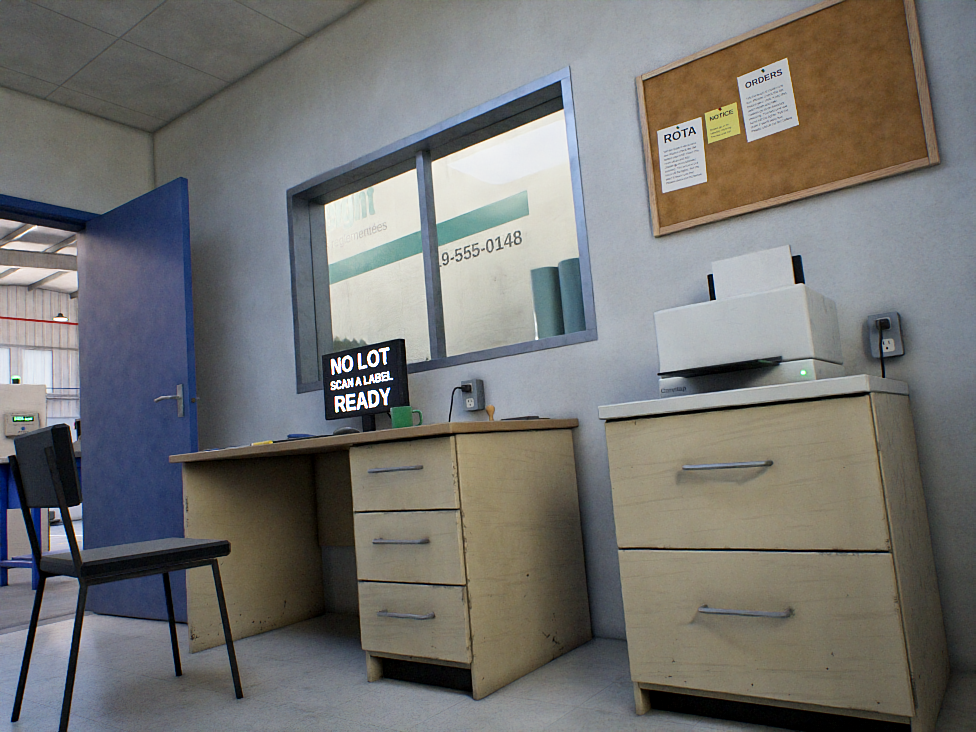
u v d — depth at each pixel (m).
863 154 2.005
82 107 3.955
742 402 1.572
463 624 1.930
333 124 3.354
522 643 2.106
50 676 2.540
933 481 1.888
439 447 2.006
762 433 1.559
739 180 2.206
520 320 5.081
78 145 3.960
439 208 5.573
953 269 1.881
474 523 2.005
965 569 1.839
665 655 1.667
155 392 3.469
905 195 1.954
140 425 3.529
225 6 3.205
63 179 3.870
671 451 1.679
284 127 3.571
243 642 2.802
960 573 1.845
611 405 1.760
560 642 2.266
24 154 3.730
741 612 1.530
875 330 1.940
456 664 1.964
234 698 2.114
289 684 2.205
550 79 2.645
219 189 3.883
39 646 3.043
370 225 6.019
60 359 28.958
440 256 5.547
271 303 3.574
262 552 2.989
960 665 1.837
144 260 3.577
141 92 3.854
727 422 1.605
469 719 1.787
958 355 1.867
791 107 2.123
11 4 3.072
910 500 1.678
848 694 1.439
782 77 2.142
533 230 5.047
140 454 3.517
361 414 2.930
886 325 1.898
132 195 4.170
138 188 4.205
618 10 2.495
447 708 1.878
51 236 22.558
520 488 2.205
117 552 2.078
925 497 1.897
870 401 1.456
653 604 1.690
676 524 1.665
